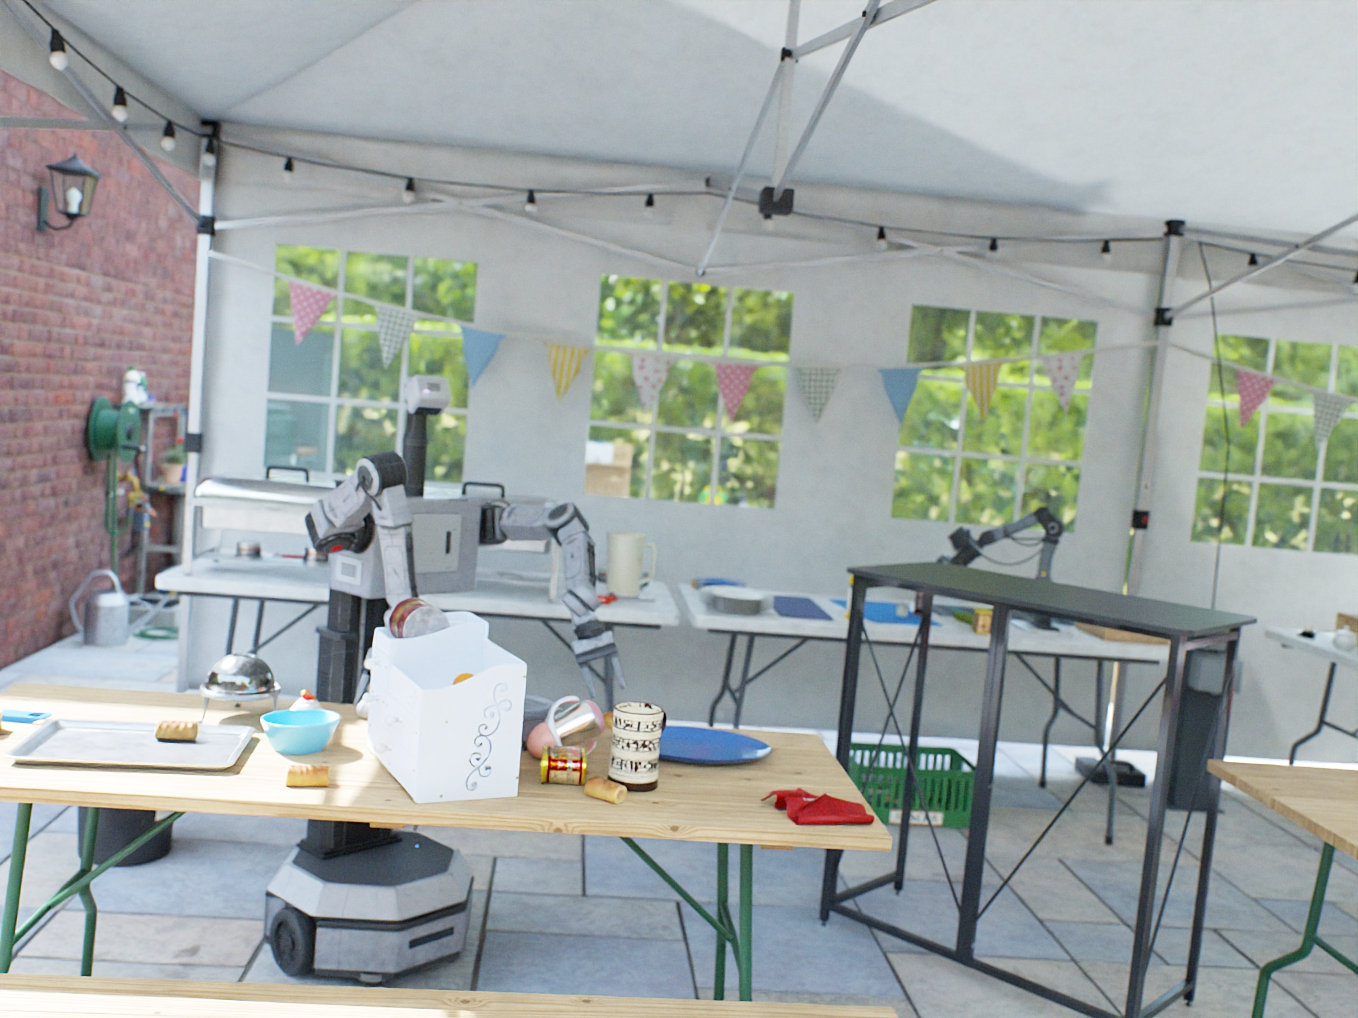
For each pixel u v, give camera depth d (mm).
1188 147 4766
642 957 3438
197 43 4079
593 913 3700
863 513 5482
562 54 4460
